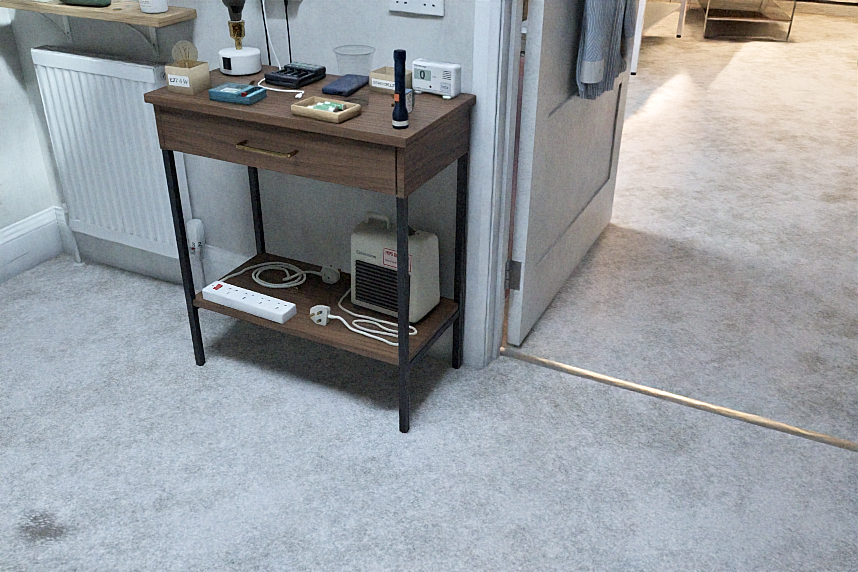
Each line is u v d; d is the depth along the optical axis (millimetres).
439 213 2145
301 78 1957
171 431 2049
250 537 1743
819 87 4901
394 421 2090
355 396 2182
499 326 2290
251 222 2465
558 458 1970
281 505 1826
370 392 2198
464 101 1875
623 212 3257
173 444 2006
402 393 1986
